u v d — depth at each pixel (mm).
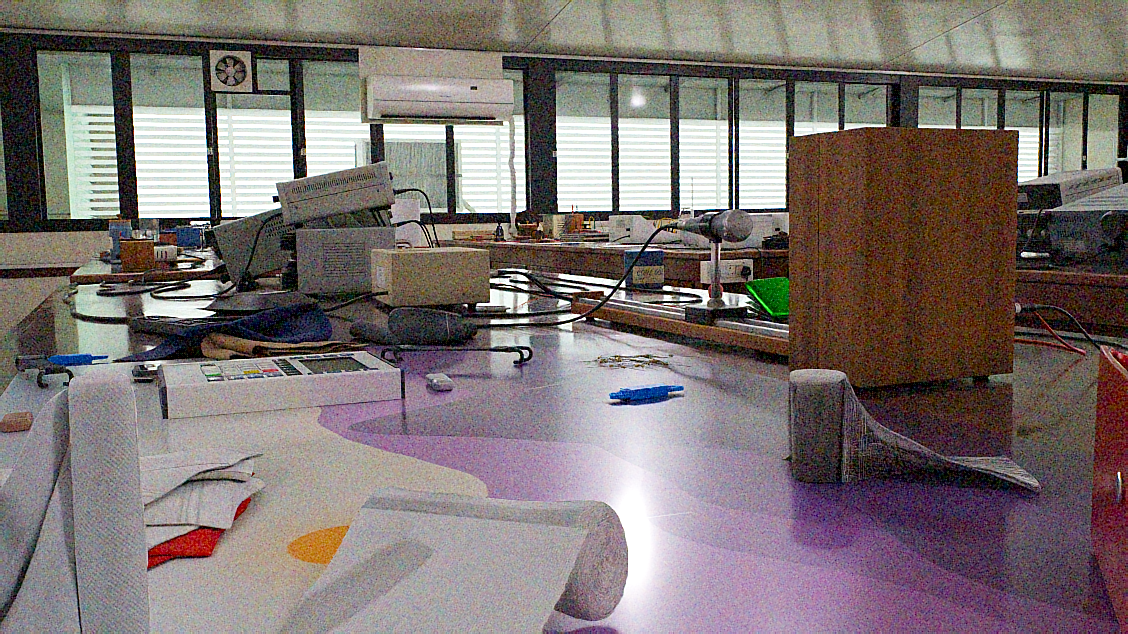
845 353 895
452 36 8128
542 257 5735
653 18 8151
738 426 739
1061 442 682
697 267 4170
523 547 370
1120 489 361
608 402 843
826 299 915
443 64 8379
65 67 8314
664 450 668
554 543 368
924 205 883
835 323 905
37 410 853
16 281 7328
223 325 1158
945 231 895
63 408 329
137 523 328
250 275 1964
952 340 908
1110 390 402
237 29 7579
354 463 648
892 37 9162
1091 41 9832
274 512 542
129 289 2451
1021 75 10775
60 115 12239
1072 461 620
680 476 601
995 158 910
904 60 9872
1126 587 350
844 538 482
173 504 517
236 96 8882
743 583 426
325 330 1306
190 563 463
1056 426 732
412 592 365
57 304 2025
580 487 581
